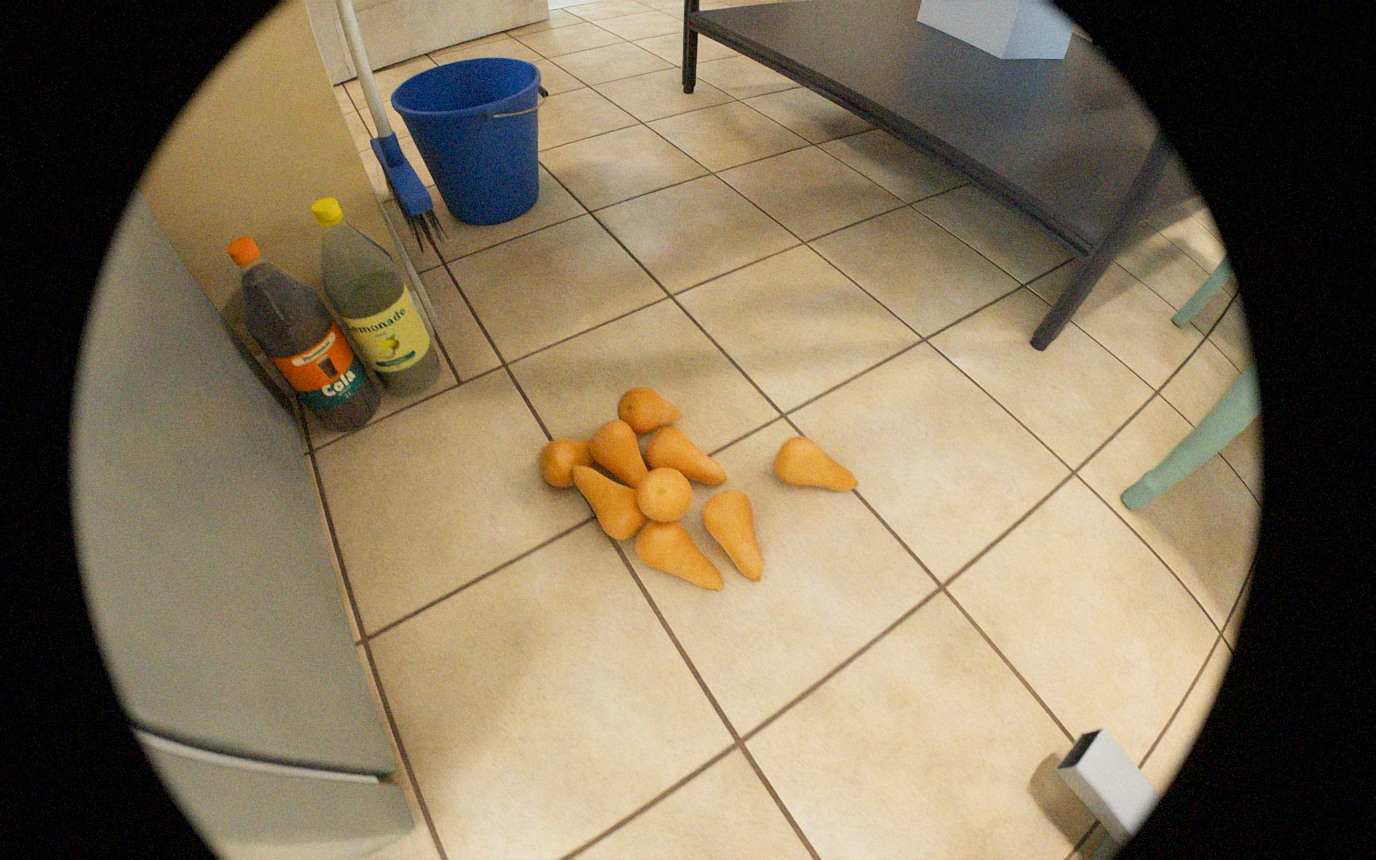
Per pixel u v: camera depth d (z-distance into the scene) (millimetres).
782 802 528
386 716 568
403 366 771
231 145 538
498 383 843
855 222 1114
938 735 561
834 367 870
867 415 814
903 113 940
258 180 588
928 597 654
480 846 499
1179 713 554
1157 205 818
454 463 757
